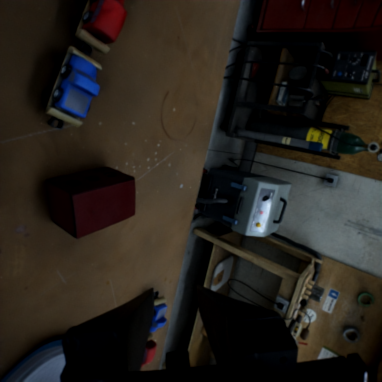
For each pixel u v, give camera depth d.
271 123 1.926
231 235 2.214
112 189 0.278
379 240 1.829
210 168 1.896
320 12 1.525
